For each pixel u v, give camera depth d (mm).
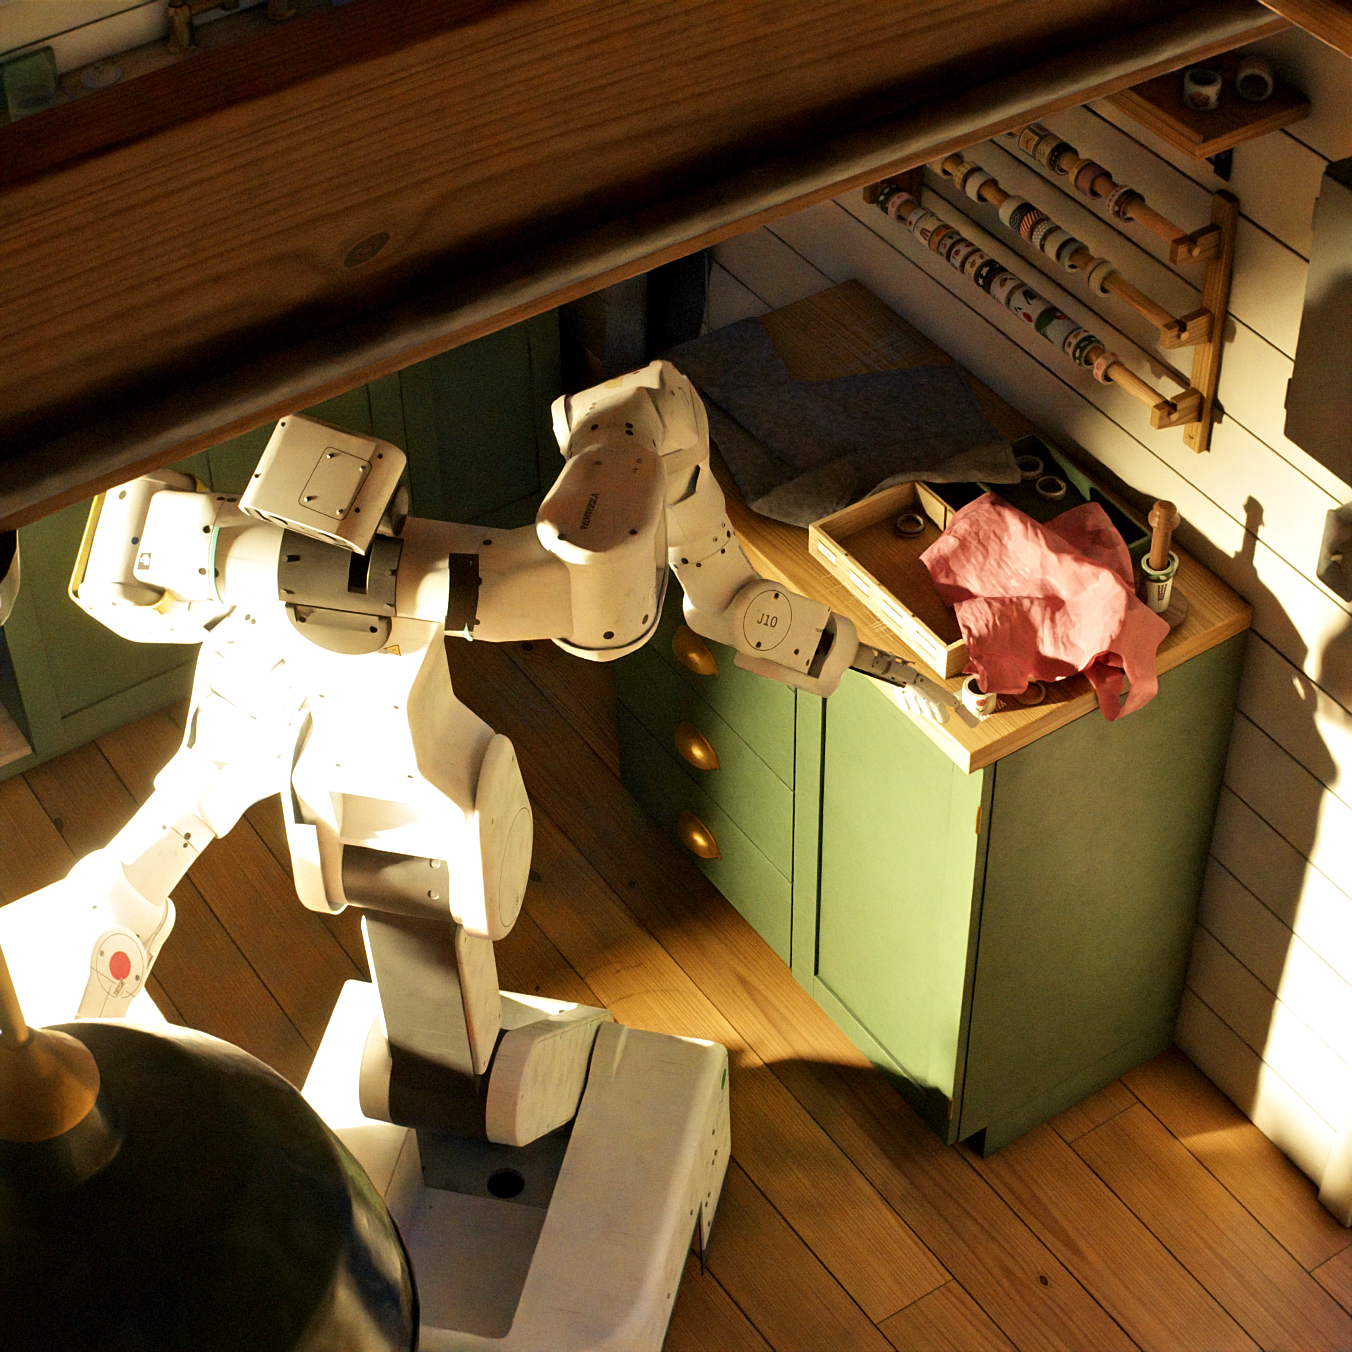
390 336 952
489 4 917
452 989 2864
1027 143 3125
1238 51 2844
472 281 967
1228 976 3659
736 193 1009
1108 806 3338
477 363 4331
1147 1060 3847
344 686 2495
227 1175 1174
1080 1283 3575
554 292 1011
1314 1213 3642
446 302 960
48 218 859
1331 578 3019
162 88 883
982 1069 3565
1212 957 3676
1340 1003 3439
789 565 3325
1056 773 3218
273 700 2669
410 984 2874
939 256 3551
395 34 904
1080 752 3221
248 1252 1163
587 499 2389
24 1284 1125
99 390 914
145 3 4203
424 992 2879
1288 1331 3503
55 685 4163
